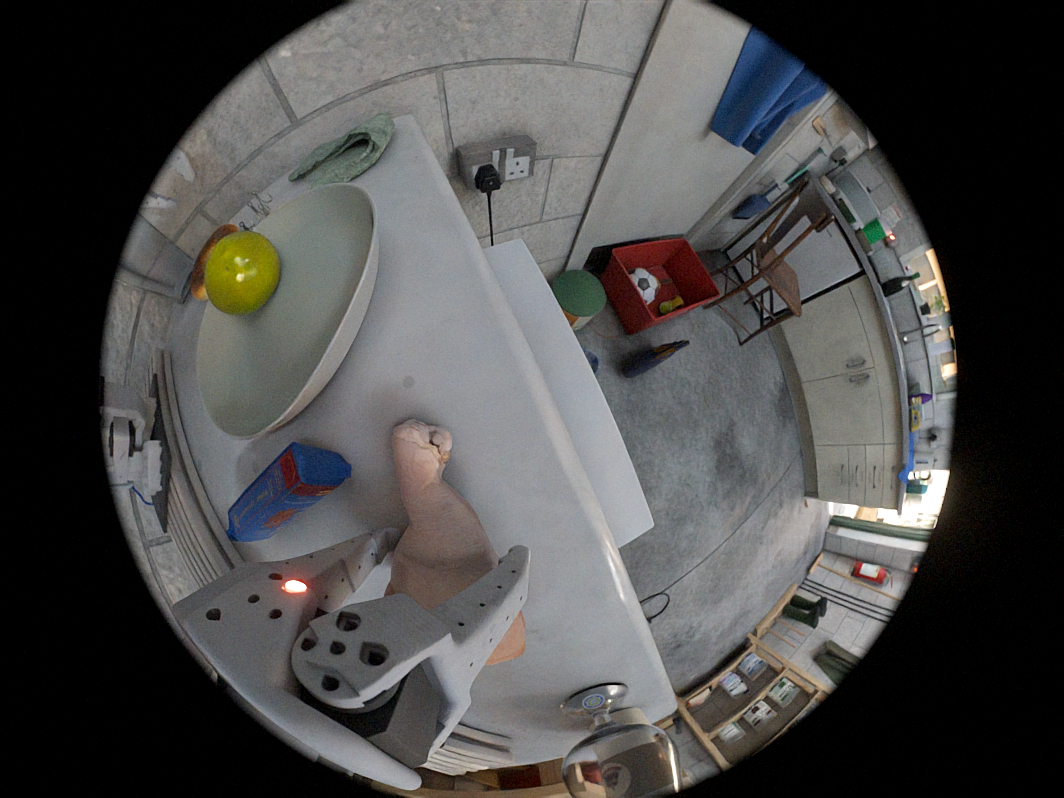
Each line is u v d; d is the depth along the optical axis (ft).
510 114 0.853
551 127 1.012
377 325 0.422
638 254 3.136
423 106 0.632
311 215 0.384
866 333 1.491
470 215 1.614
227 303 0.257
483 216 1.681
